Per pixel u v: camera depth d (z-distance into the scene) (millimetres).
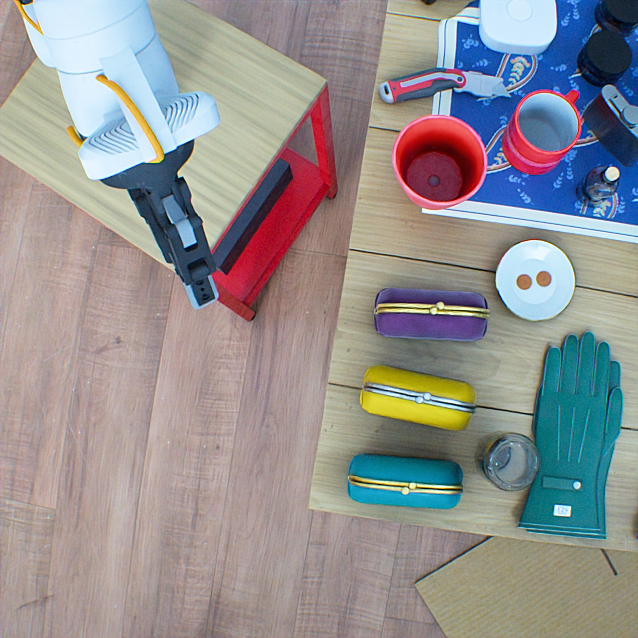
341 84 1807
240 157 1118
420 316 896
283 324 1771
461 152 958
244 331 1772
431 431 972
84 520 1752
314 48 1815
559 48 1002
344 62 1811
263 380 1763
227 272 1614
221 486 1750
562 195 988
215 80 1128
